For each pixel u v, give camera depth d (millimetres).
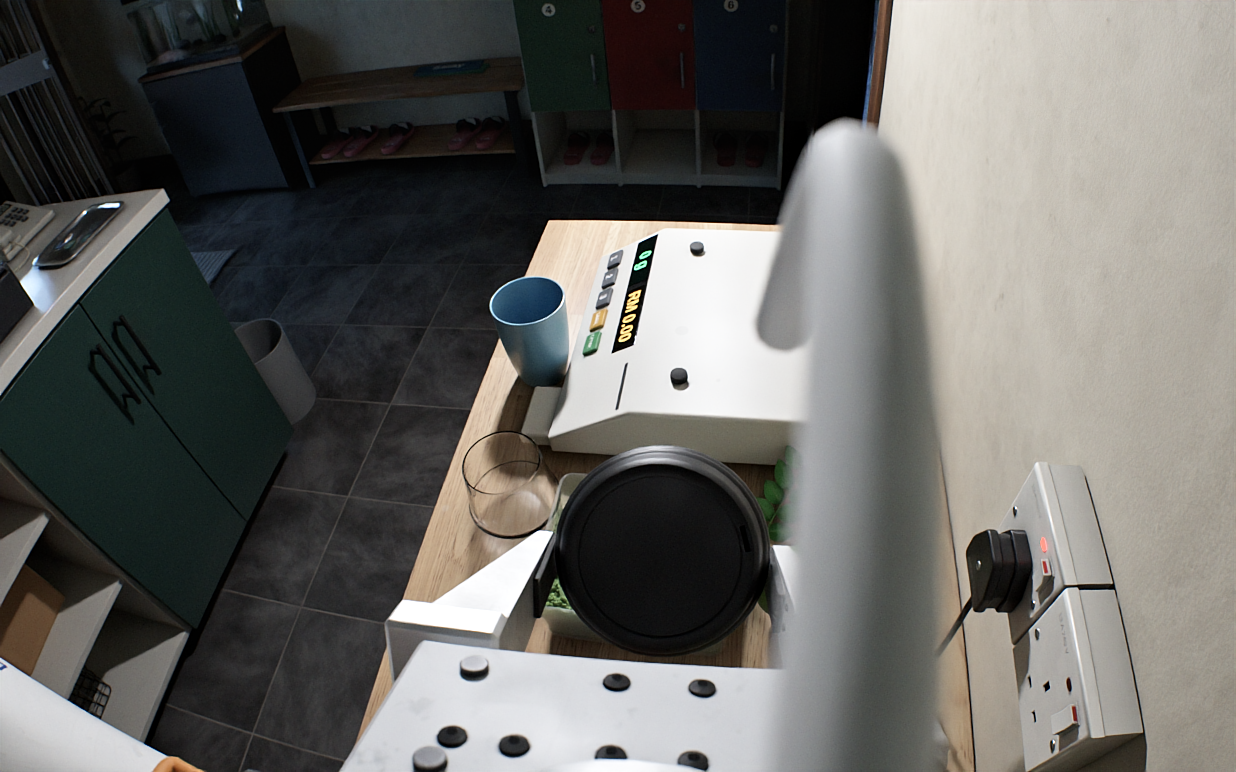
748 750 114
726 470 211
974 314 637
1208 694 235
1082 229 404
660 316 776
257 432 1700
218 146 2876
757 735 118
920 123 854
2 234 1155
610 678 132
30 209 1266
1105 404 370
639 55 2359
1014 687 458
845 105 2286
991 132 580
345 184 3035
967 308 660
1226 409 251
